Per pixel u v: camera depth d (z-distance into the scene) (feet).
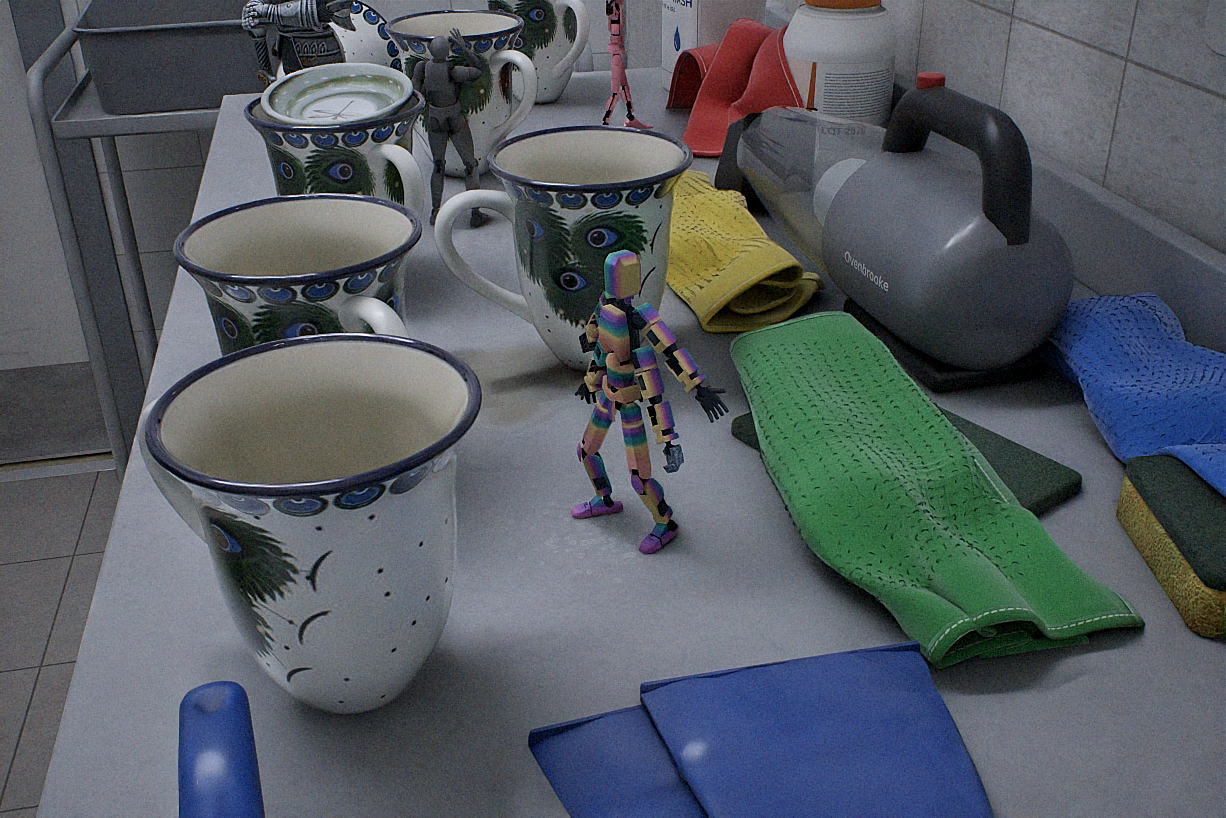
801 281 2.561
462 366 1.460
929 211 2.191
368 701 1.481
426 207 3.207
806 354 2.134
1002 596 1.553
